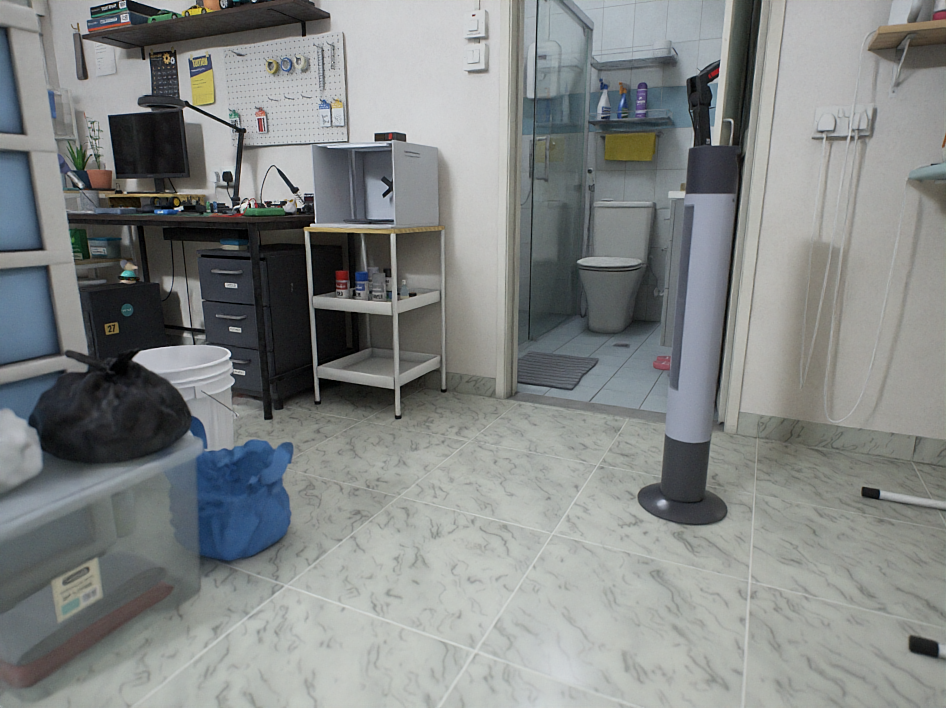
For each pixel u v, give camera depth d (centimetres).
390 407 239.7
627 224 390.2
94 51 309.1
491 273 240.6
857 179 182.1
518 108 227.2
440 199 243.2
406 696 99.8
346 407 239.5
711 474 181.5
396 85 240.7
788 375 202.0
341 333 264.0
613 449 199.7
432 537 147.0
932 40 163.4
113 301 285.8
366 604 122.5
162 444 112.3
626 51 385.1
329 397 251.7
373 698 99.4
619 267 353.0
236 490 156.6
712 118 372.4
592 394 256.7
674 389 153.7
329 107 252.2
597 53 392.8
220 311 233.1
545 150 323.4
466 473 181.7
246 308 226.8
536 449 199.5
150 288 302.0
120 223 238.2
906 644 111.9
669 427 156.8
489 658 108.1
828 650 110.3
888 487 173.6
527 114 420.9
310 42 250.8
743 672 105.2
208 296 234.1
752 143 196.6
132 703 98.2
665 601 123.7
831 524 153.5
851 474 181.8
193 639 112.6
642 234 387.7
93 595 103.9
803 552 141.2
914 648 109.0
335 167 235.6
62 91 326.1
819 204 187.7
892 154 177.2
